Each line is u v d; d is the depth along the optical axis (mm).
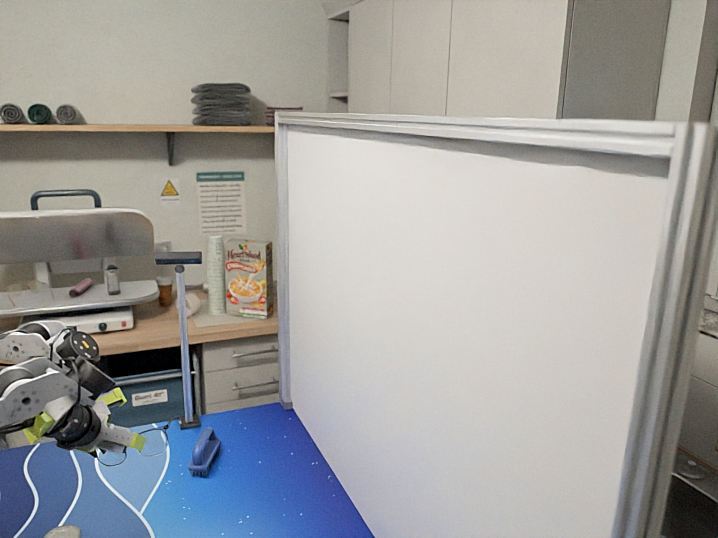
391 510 1201
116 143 2515
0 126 2103
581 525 684
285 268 1763
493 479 846
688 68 1417
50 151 2422
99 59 2409
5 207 2408
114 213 2218
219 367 2345
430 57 1898
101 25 2381
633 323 590
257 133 2745
